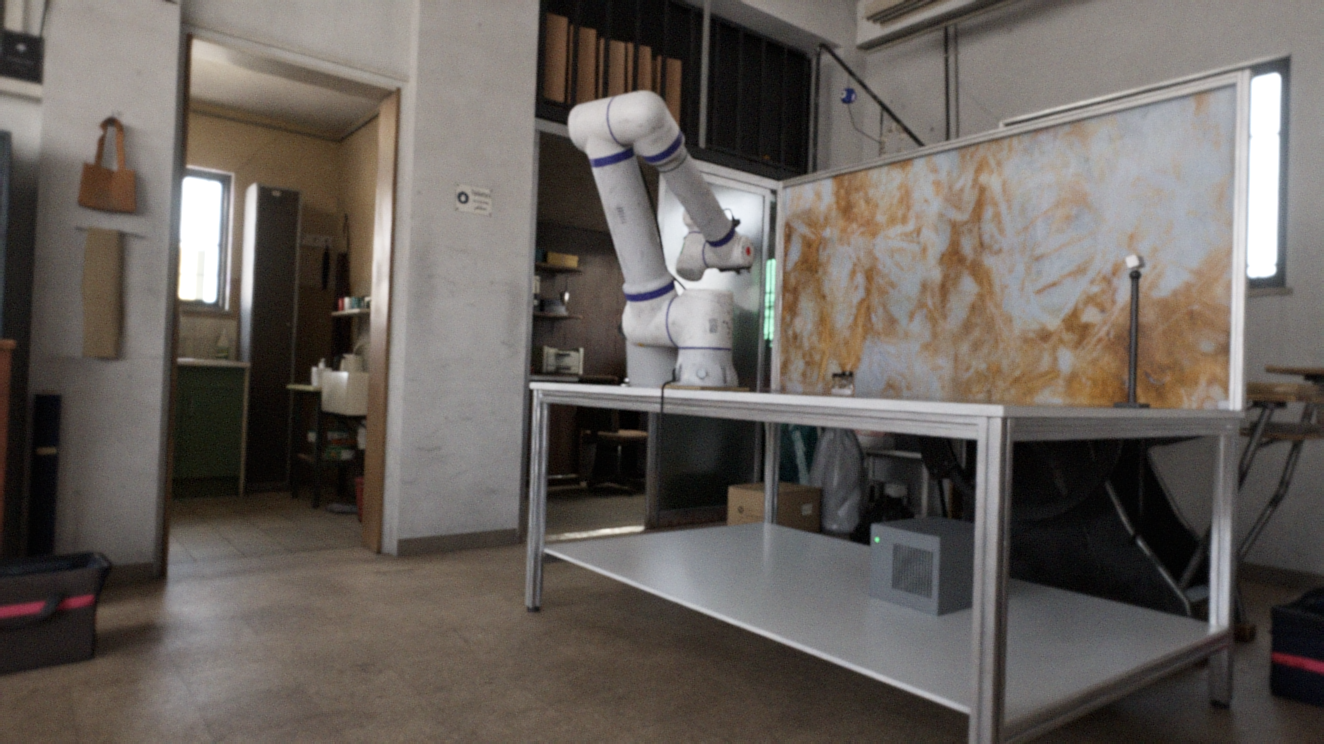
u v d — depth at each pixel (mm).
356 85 3856
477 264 4086
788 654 2651
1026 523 3163
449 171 3989
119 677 2252
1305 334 3885
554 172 5253
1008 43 5128
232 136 5808
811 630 2136
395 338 3930
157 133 3226
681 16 5352
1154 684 2497
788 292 3808
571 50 4560
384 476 3903
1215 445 2354
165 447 3338
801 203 3765
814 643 2029
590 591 3346
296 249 5748
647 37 5153
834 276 3590
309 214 6138
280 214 5676
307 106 5662
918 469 5515
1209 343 2427
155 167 3223
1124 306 2622
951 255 3130
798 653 2665
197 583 3248
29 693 2123
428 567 3656
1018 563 3188
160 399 3240
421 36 3895
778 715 2158
